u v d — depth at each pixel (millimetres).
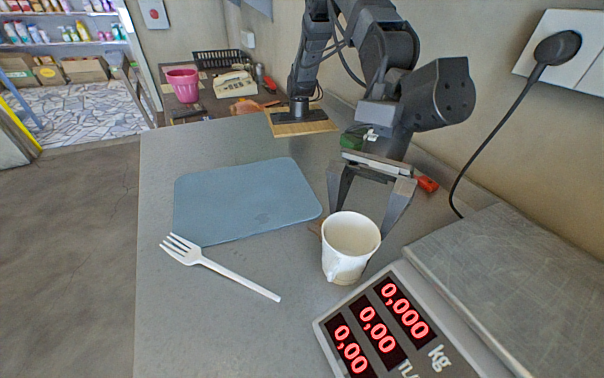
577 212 377
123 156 2125
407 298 277
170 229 450
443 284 262
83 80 3478
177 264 395
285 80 1256
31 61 3288
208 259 386
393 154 326
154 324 326
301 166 617
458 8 448
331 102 896
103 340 1052
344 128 786
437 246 300
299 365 296
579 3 319
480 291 257
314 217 477
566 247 305
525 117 403
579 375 203
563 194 386
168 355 300
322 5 466
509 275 273
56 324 1094
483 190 486
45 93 3174
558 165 382
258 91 1313
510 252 297
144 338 313
